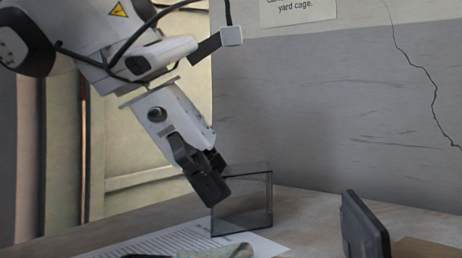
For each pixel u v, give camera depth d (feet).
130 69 1.701
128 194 5.463
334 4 2.529
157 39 1.841
